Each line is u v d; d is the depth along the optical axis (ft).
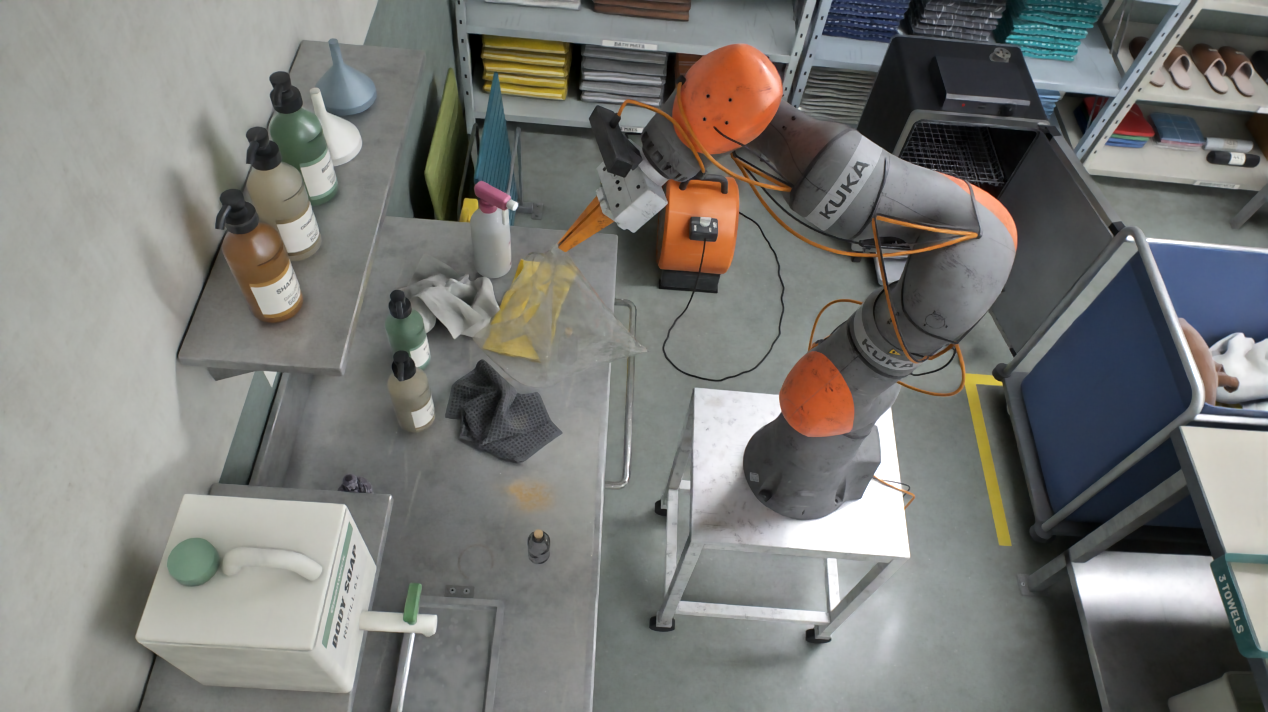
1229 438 5.987
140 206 3.335
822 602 7.926
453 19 9.681
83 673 3.160
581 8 9.897
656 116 3.856
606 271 6.167
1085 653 7.884
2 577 2.666
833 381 4.670
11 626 2.725
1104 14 10.727
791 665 7.580
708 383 9.147
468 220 7.518
